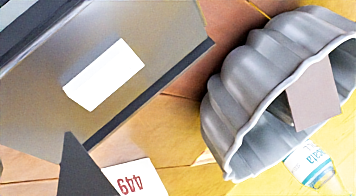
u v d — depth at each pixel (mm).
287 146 586
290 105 449
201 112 463
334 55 549
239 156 548
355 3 590
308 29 398
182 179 677
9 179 361
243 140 578
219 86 430
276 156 584
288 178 1498
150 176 499
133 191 467
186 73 424
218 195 935
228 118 409
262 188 1552
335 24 418
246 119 398
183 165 635
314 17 415
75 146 83
